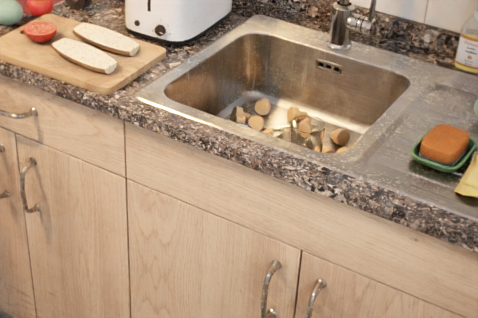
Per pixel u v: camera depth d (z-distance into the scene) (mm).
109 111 1640
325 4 1958
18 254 2079
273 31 1914
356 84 1842
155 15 1806
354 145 1534
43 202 1925
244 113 1885
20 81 1739
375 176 1455
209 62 1804
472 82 1752
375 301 1533
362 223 1465
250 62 1940
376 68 1800
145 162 1684
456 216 1374
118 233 1834
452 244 1386
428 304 1471
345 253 1517
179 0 1773
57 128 1778
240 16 1979
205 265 1732
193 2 1797
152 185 1704
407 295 1486
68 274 2006
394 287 1494
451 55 1852
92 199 1827
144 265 1838
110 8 1987
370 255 1489
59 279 2035
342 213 1478
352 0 1931
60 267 2010
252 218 1599
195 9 1811
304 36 1899
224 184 1597
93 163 1769
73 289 2024
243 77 1949
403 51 1863
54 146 1811
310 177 1452
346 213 1473
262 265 1644
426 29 1855
